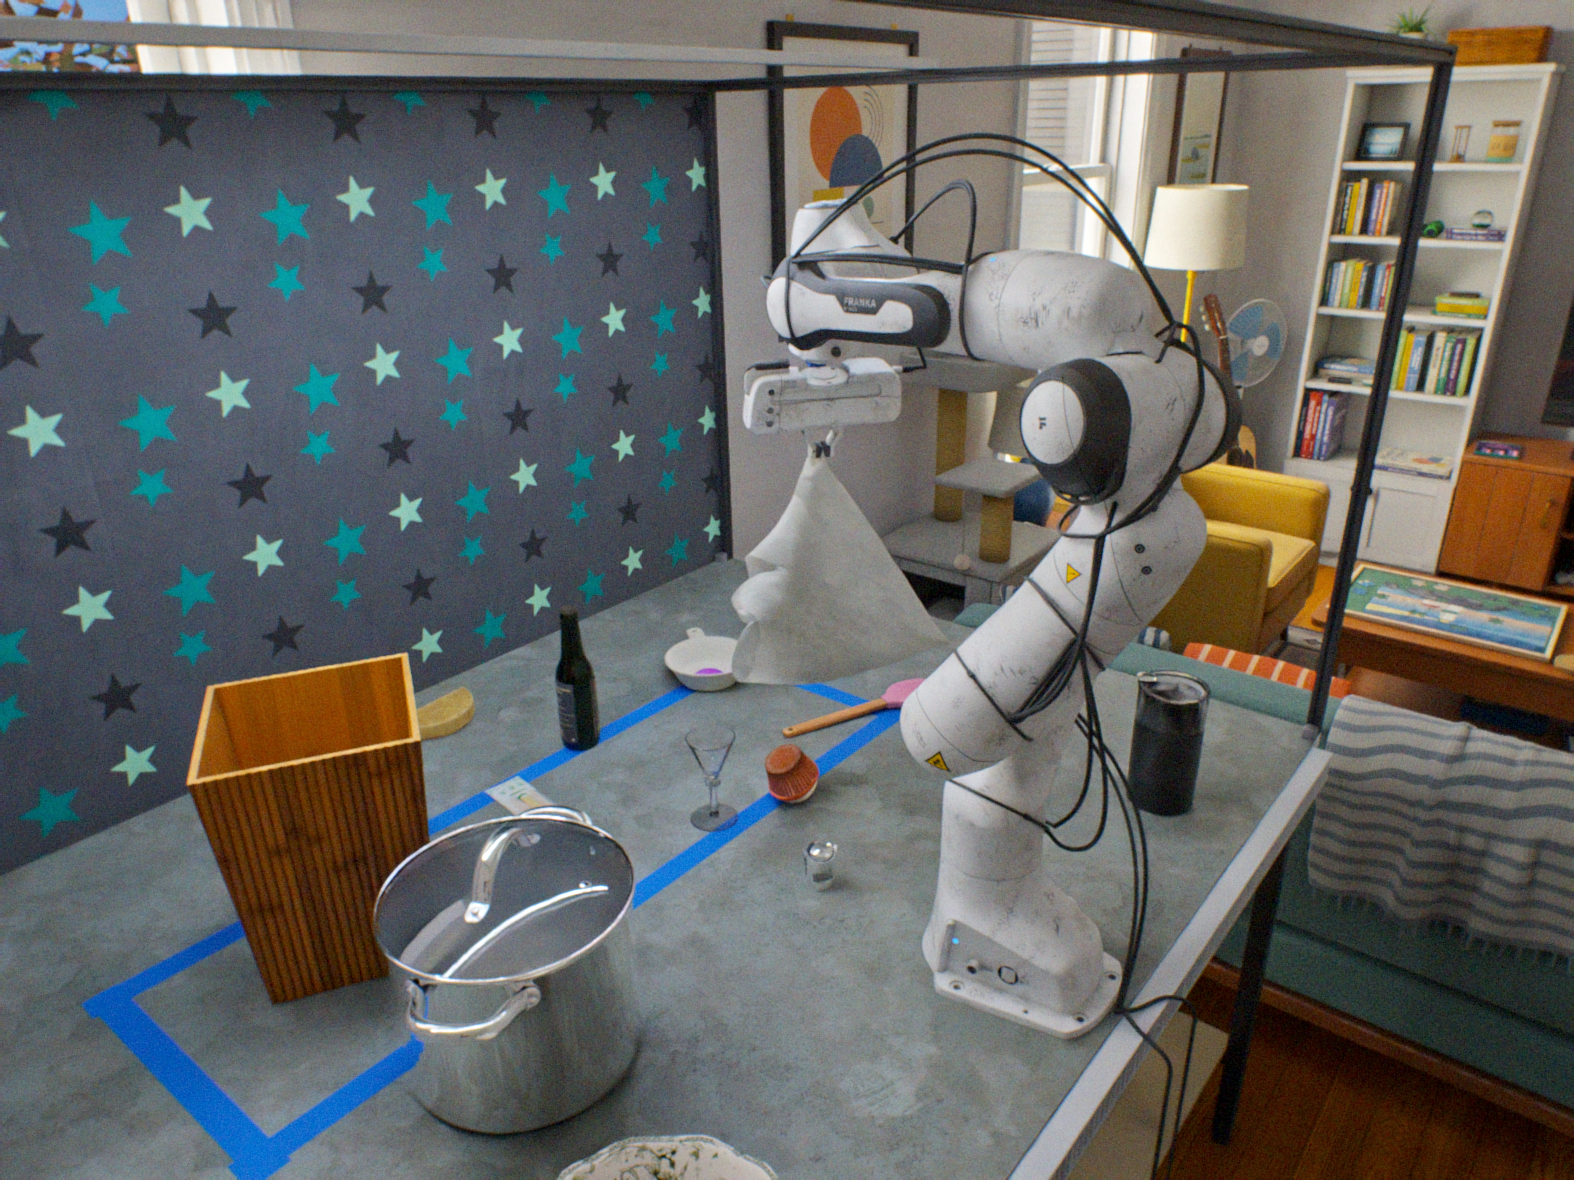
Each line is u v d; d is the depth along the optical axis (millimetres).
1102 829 1044
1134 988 1215
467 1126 1047
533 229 1840
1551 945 1760
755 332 2486
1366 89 4126
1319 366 4463
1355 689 3303
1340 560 1589
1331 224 4183
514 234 1813
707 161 2100
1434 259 4228
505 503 1930
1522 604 3129
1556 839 1680
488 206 1763
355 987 1239
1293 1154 2011
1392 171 4223
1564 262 4008
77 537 1412
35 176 1285
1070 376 895
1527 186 3818
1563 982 1799
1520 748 1760
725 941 1297
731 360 2445
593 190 1917
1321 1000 2104
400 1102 1092
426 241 1693
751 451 2575
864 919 1328
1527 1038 1880
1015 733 1059
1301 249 4541
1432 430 4418
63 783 1470
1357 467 1535
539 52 1188
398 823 1176
